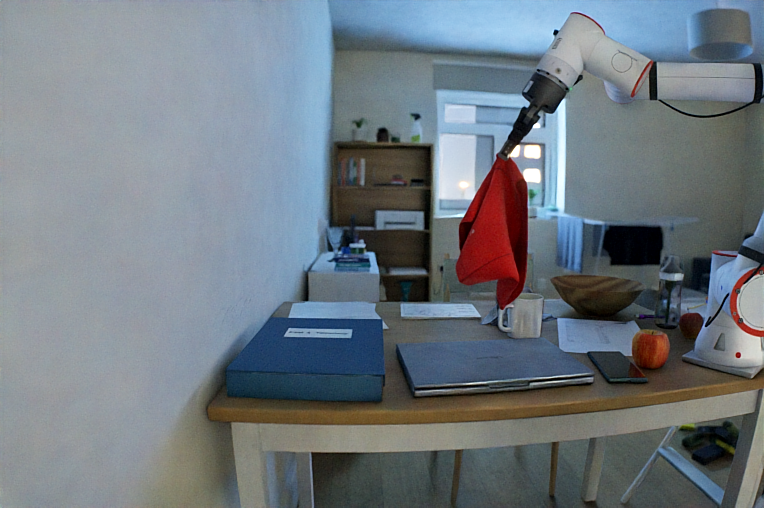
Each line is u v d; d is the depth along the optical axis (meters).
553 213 3.810
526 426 0.733
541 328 1.119
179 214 0.589
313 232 2.399
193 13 0.586
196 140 0.644
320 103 2.633
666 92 0.818
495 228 0.847
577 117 4.088
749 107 4.116
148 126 0.481
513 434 0.733
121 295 0.429
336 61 3.893
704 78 0.769
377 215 3.720
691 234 4.295
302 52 1.762
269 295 1.227
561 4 2.711
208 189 0.710
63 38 0.305
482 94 4.191
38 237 0.295
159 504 0.477
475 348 0.896
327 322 0.991
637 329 1.072
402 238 4.062
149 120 0.483
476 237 0.854
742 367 0.748
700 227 4.295
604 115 4.103
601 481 1.589
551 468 1.523
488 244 0.841
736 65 0.745
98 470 0.358
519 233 0.925
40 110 0.289
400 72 3.941
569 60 0.794
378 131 3.983
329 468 1.732
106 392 0.388
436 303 1.399
